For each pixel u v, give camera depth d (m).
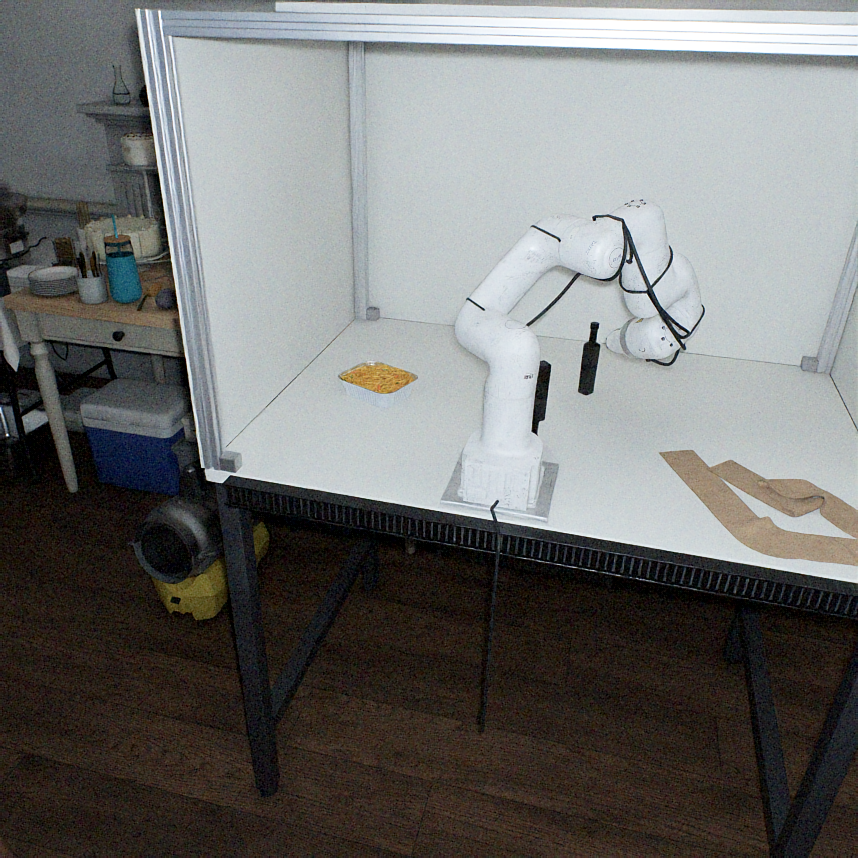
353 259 1.890
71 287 2.449
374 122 1.749
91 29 2.936
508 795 1.757
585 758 1.849
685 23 0.822
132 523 2.659
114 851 1.623
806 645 2.200
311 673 2.071
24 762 1.810
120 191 3.109
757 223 1.634
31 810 1.702
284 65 1.382
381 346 1.806
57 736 1.876
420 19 0.890
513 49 1.602
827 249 1.621
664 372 1.704
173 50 1.005
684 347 1.260
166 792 1.747
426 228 1.834
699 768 1.831
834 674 2.104
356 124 1.739
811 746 1.893
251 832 1.666
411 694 2.013
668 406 1.554
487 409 1.190
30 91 3.122
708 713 1.977
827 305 1.673
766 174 1.585
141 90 2.838
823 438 1.446
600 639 2.205
